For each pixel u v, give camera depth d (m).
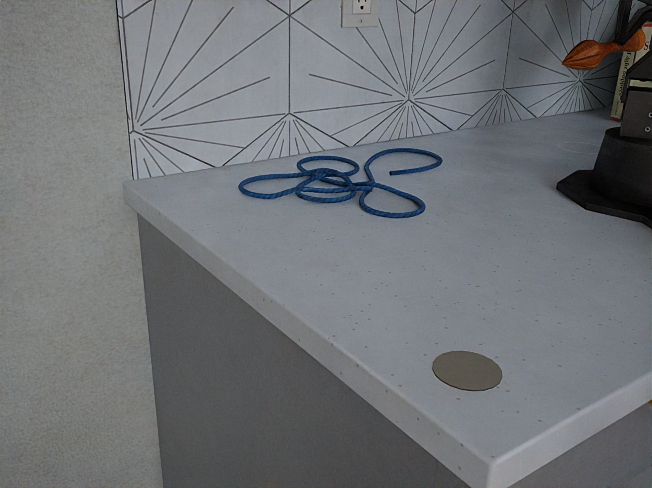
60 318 0.884
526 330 0.535
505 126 1.248
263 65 0.928
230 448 0.788
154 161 0.881
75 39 0.776
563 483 0.516
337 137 1.048
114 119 0.835
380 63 1.048
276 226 0.734
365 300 0.576
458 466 0.414
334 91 1.014
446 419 0.426
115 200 0.873
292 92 0.971
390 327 0.533
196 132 0.902
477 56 1.170
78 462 0.977
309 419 0.603
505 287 0.607
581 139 1.166
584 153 1.074
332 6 0.961
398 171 0.928
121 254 0.904
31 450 0.925
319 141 1.030
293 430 0.635
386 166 0.971
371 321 0.542
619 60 1.429
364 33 1.010
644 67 0.793
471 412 0.433
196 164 0.919
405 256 0.667
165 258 0.837
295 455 0.643
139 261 0.924
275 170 0.936
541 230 0.745
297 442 0.633
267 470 0.709
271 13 0.908
